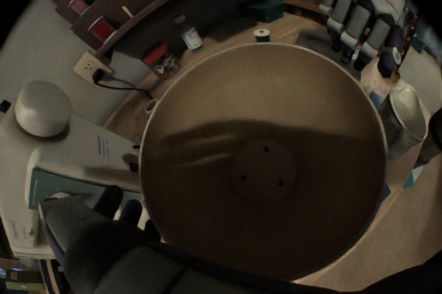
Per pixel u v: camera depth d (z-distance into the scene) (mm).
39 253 136
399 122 68
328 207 102
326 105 110
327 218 94
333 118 109
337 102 95
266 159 192
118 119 373
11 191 53
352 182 85
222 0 271
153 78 361
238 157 207
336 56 190
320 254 65
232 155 205
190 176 163
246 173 198
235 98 164
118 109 393
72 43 158
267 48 103
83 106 316
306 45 219
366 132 72
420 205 405
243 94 160
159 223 96
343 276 579
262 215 159
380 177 54
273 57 110
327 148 126
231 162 205
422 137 53
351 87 72
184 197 142
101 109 370
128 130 332
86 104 320
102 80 300
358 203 69
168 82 324
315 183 138
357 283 515
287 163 181
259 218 155
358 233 51
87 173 134
